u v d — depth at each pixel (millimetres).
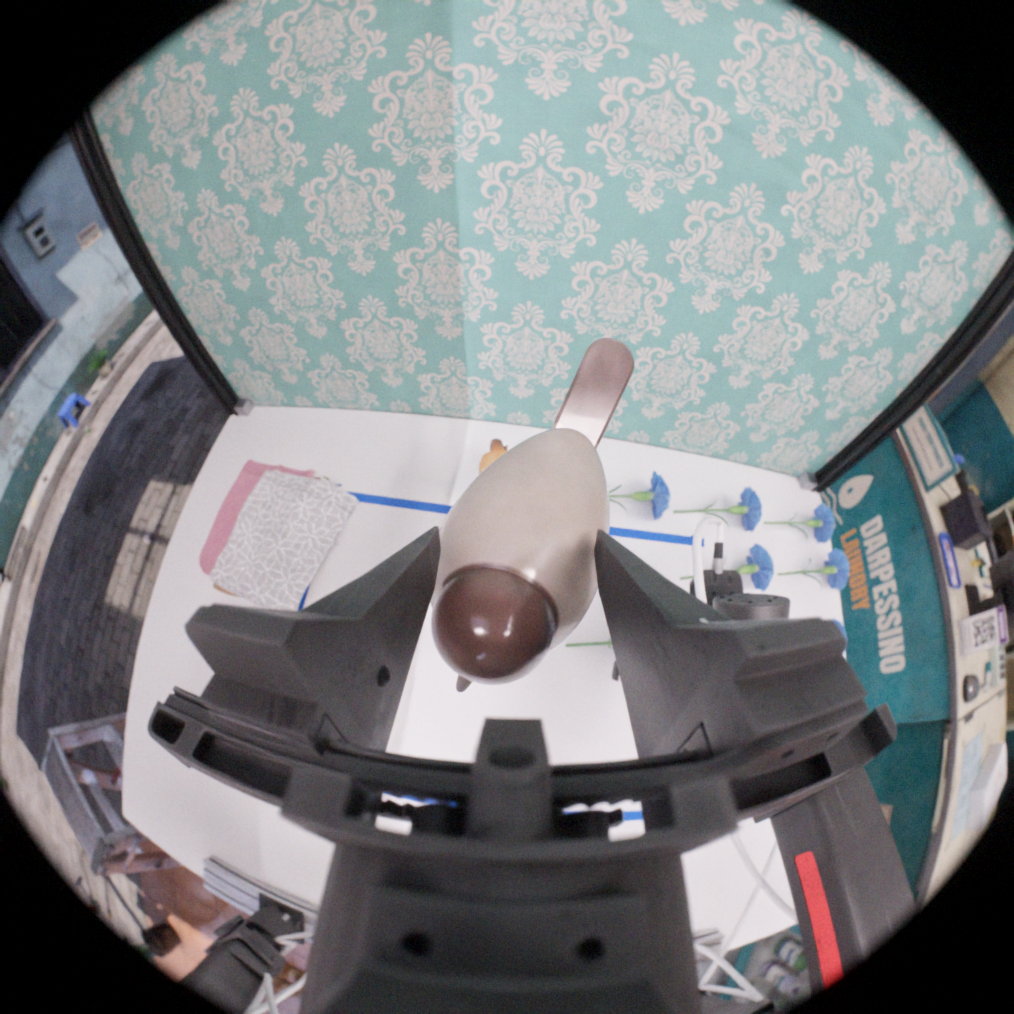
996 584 363
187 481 1562
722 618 71
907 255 162
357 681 71
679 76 125
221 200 236
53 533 1319
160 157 151
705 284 311
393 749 367
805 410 425
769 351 360
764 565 431
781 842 102
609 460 564
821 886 60
